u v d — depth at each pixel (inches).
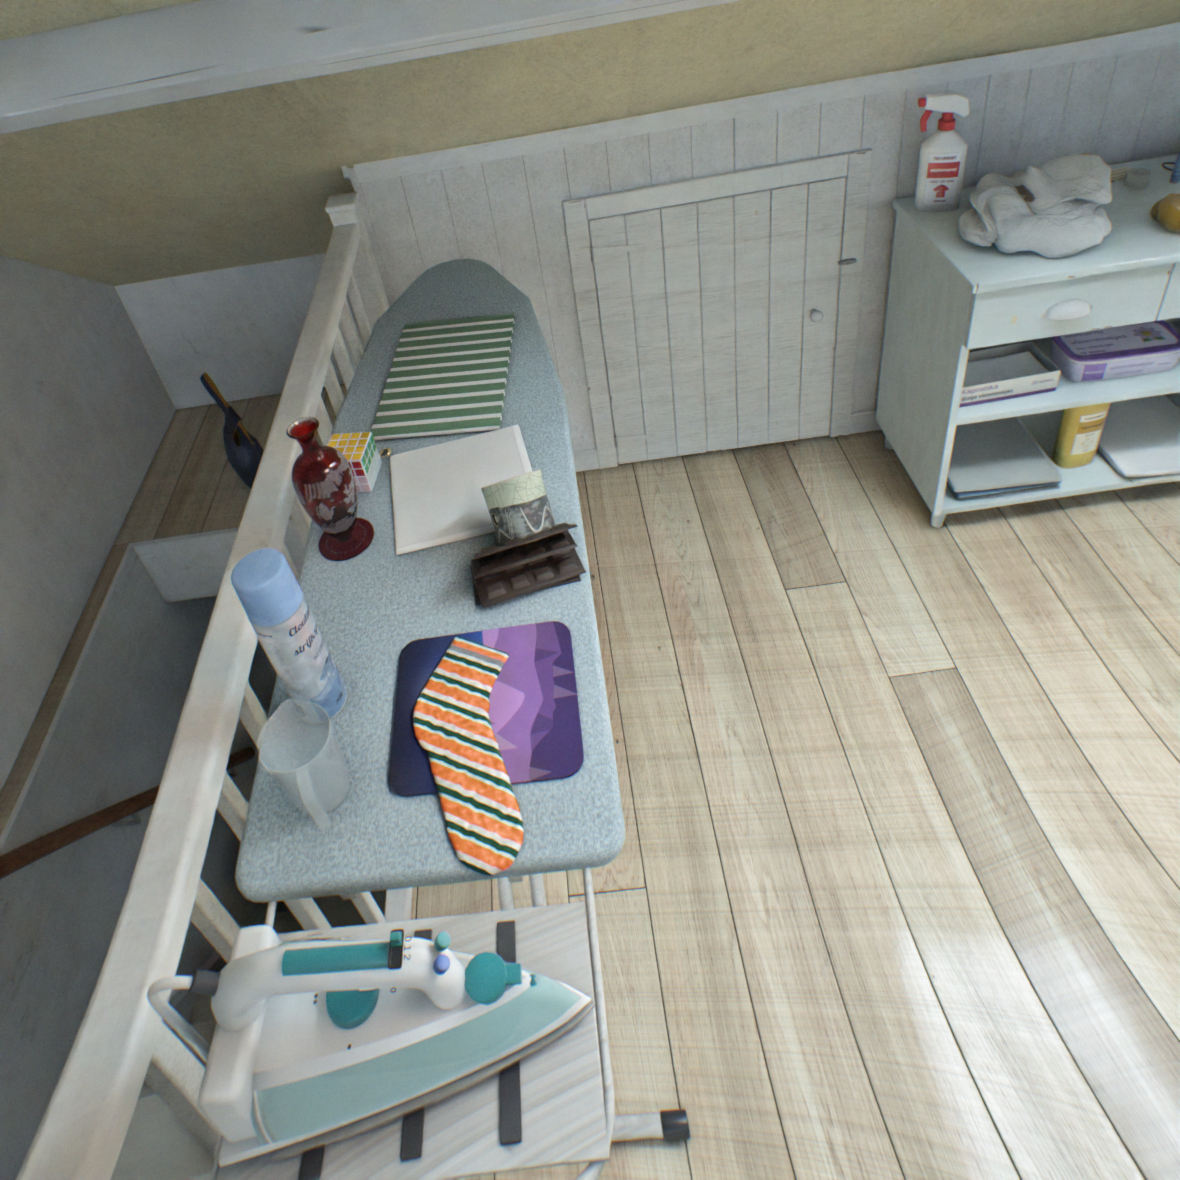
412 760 34.69
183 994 94.56
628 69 64.28
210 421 118.39
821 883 60.28
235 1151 25.66
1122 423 84.58
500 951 28.96
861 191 79.30
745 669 74.93
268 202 84.02
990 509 84.58
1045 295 66.96
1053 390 75.65
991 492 80.56
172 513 104.00
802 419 94.64
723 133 76.24
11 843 73.61
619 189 78.88
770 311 86.43
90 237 87.22
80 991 81.44
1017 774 64.05
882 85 73.72
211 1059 24.97
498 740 34.79
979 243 68.66
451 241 81.31
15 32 46.30
